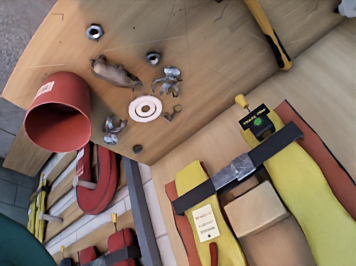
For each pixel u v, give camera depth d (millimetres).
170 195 540
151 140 664
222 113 668
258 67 571
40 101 307
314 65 528
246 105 451
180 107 597
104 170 827
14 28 843
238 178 414
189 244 448
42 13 865
